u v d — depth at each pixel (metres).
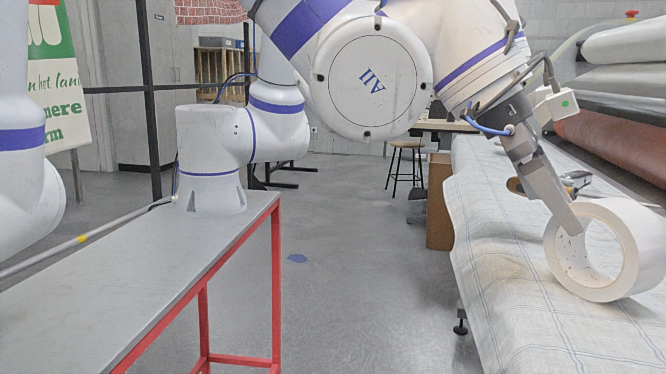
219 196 1.204
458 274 0.628
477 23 0.482
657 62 1.165
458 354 1.924
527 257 0.606
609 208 0.465
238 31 6.420
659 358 0.401
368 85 0.357
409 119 0.366
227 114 1.181
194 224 1.149
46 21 1.793
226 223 1.162
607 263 0.596
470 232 0.750
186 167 1.192
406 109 0.363
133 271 0.880
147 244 1.013
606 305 0.488
